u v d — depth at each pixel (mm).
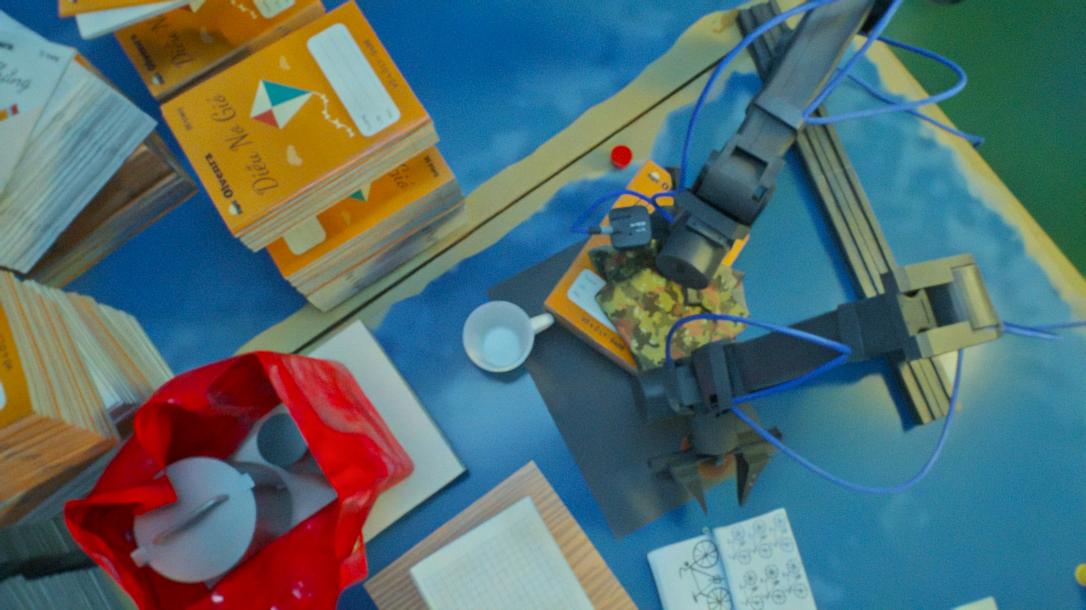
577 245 1249
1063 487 1201
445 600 1064
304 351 1219
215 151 937
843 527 1186
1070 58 2145
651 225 983
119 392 969
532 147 1279
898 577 1175
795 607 1151
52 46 1015
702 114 1293
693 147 1283
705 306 1146
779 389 881
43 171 1012
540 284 1238
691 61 1309
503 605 1073
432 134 973
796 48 838
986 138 2103
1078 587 1177
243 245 1244
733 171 857
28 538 1325
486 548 1088
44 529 1378
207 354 1215
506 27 1313
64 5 965
